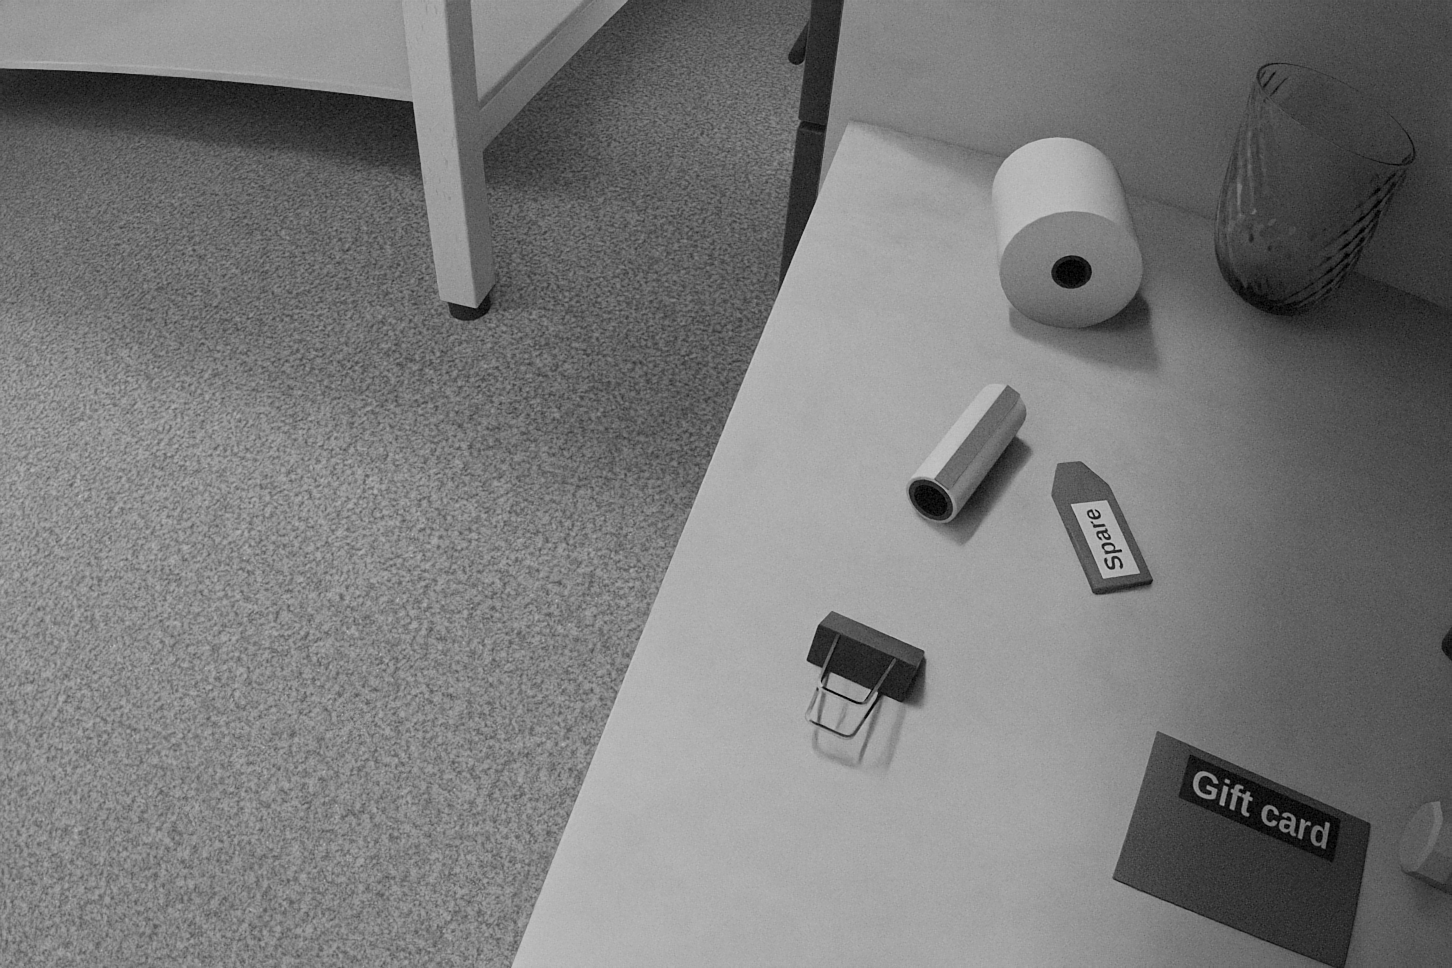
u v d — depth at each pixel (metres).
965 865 0.280
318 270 1.081
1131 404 0.400
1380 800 0.294
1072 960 0.263
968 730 0.307
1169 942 0.266
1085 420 0.392
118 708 0.742
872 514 0.357
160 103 1.324
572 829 0.281
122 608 0.800
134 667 0.766
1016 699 0.315
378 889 0.678
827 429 0.380
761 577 0.338
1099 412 0.396
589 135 1.267
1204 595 0.343
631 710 0.306
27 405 0.938
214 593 0.818
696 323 1.053
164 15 1.024
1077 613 0.336
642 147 1.254
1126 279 0.400
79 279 1.066
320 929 0.655
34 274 1.072
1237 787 0.296
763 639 0.324
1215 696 0.318
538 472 0.921
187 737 0.734
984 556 0.348
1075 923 0.270
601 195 1.185
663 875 0.275
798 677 0.316
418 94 0.839
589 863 0.275
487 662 0.800
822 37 0.510
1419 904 0.270
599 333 1.036
